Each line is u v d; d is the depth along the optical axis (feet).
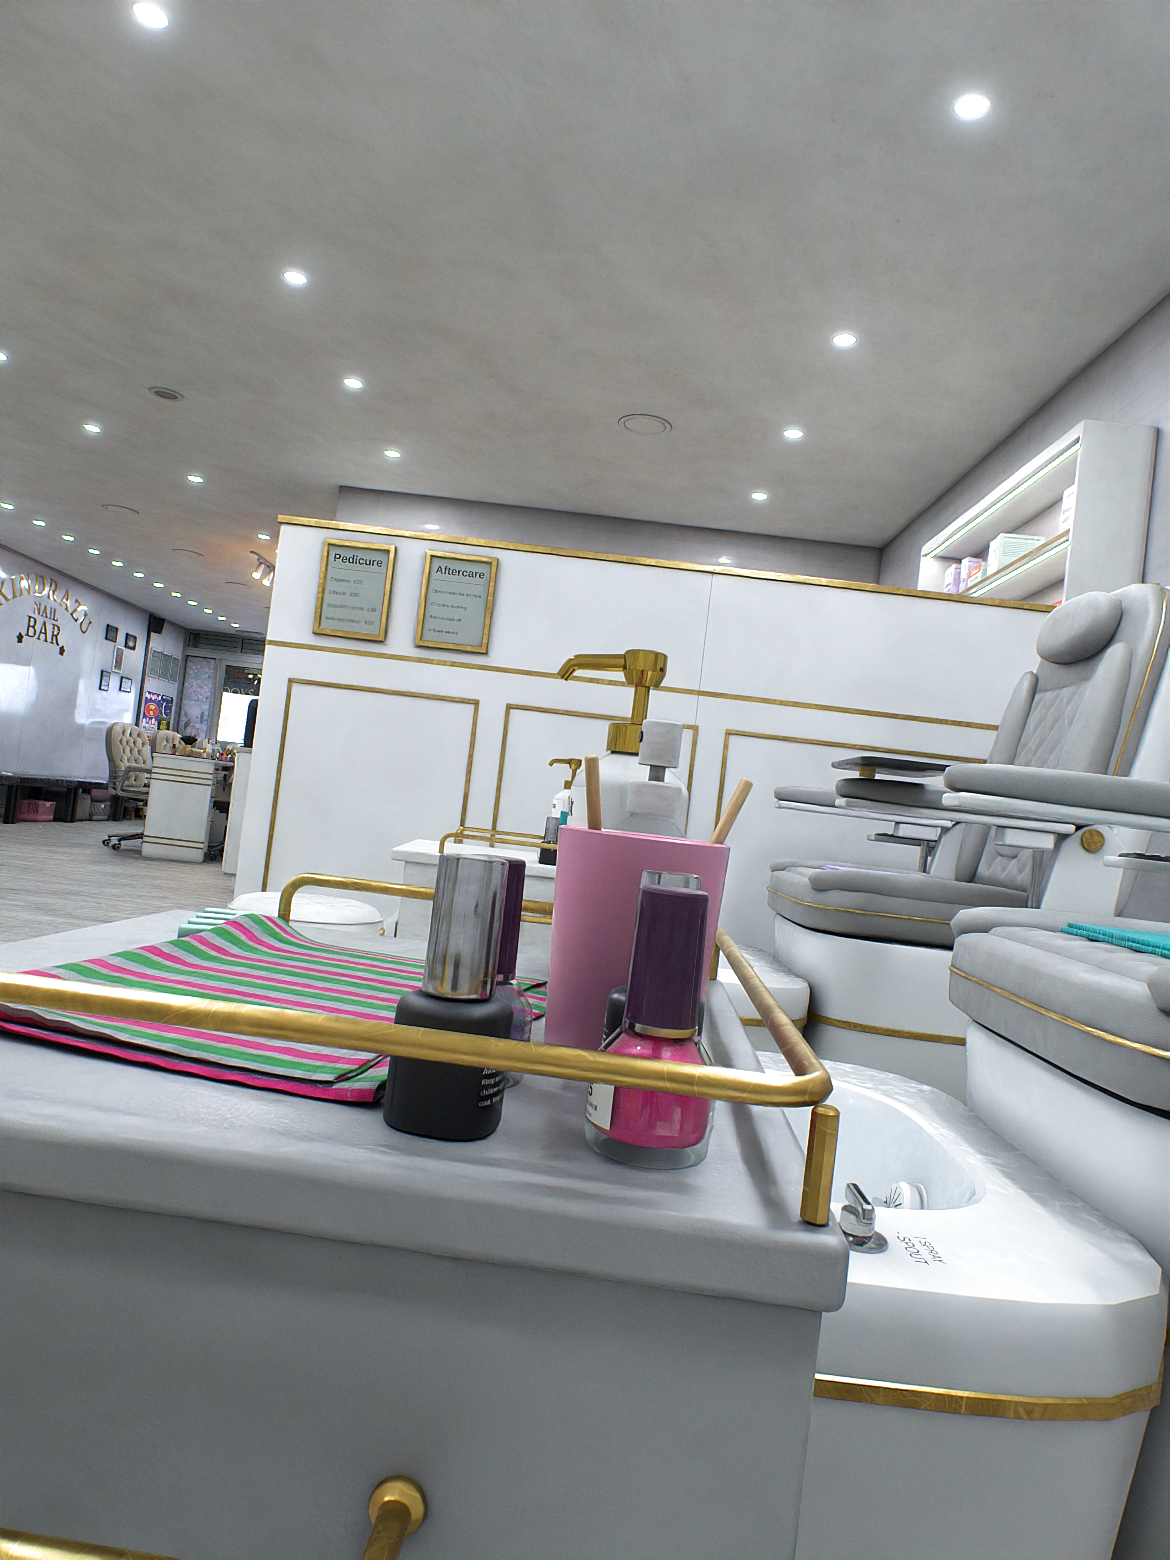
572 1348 0.815
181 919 1.998
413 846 5.502
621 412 14.792
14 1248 0.845
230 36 8.125
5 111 9.440
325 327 13.162
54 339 14.596
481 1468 0.816
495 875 0.941
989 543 13.921
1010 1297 2.352
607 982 1.229
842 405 13.658
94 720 37.319
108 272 12.364
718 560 20.041
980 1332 2.321
